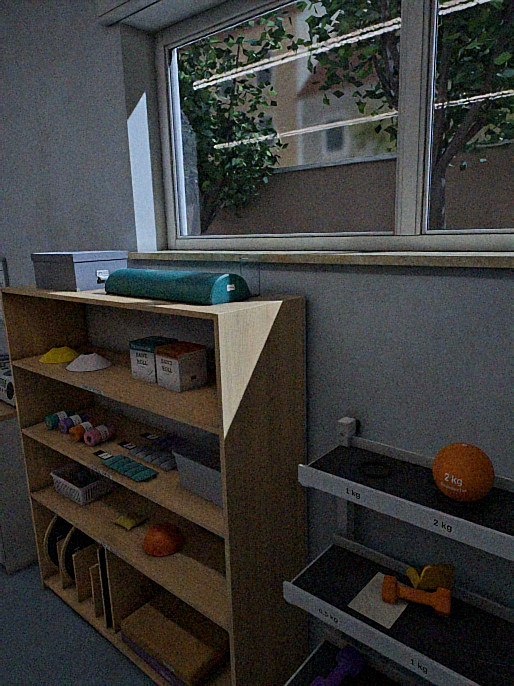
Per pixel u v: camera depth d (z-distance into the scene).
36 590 2.549
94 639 2.229
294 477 1.716
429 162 1.496
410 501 1.208
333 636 1.634
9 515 2.629
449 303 1.350
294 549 1.773
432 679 1.156
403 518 1.218
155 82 2.171
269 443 1.579
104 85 2.141
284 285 1.706
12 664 2.110
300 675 1.525
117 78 2.076
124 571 2.165
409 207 1.540
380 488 1.299
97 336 2.503
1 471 2.569
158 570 1.840
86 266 1.975
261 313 1.470
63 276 1.995
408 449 1.513
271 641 1.728
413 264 1.359
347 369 1.603
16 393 2.311
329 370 1.650
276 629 1.744
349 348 1.583
